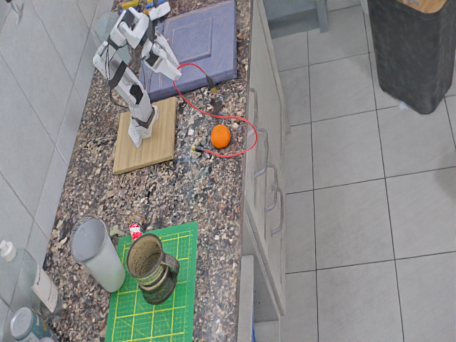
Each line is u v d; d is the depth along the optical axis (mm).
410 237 2101
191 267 1208
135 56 1704
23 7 1288
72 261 1330
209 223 1261
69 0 1626
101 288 1258
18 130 1318
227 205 1273
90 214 1397
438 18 2023
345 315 2017
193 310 1149
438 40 2100
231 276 1166
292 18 2867
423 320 1911
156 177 1393
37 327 1122
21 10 1280
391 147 2356
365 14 2866
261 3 2106
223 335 1098
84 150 1540
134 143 1452
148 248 1193
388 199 2223
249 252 1645
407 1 2107
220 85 1504
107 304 1228
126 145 1472
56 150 1481
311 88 2698
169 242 1264
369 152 2379
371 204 2236
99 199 1416
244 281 1608
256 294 1802
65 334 1219
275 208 1989
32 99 1389
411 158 2293
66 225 1403
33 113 1389
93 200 1421
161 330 1145
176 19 1677
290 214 2337
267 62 2149
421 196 2181
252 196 1615
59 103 1518
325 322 2027
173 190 1351
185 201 1320
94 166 1490
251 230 1608
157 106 1518
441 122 2342
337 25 2887
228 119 1424
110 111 1597
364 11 2829
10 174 1271
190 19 1653
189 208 1304
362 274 2083
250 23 1618
